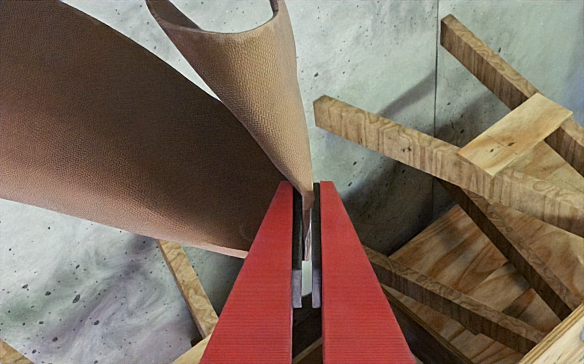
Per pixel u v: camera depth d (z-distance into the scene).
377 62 2.046
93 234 1.714
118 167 0.196
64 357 1.857
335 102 1.947
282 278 0.157
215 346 0.140
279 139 0.168
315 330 2.564
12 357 1.549
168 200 0.194
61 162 0.197
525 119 1.831
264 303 0.150
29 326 1.733
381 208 2.436
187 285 1.622
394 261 2.256
